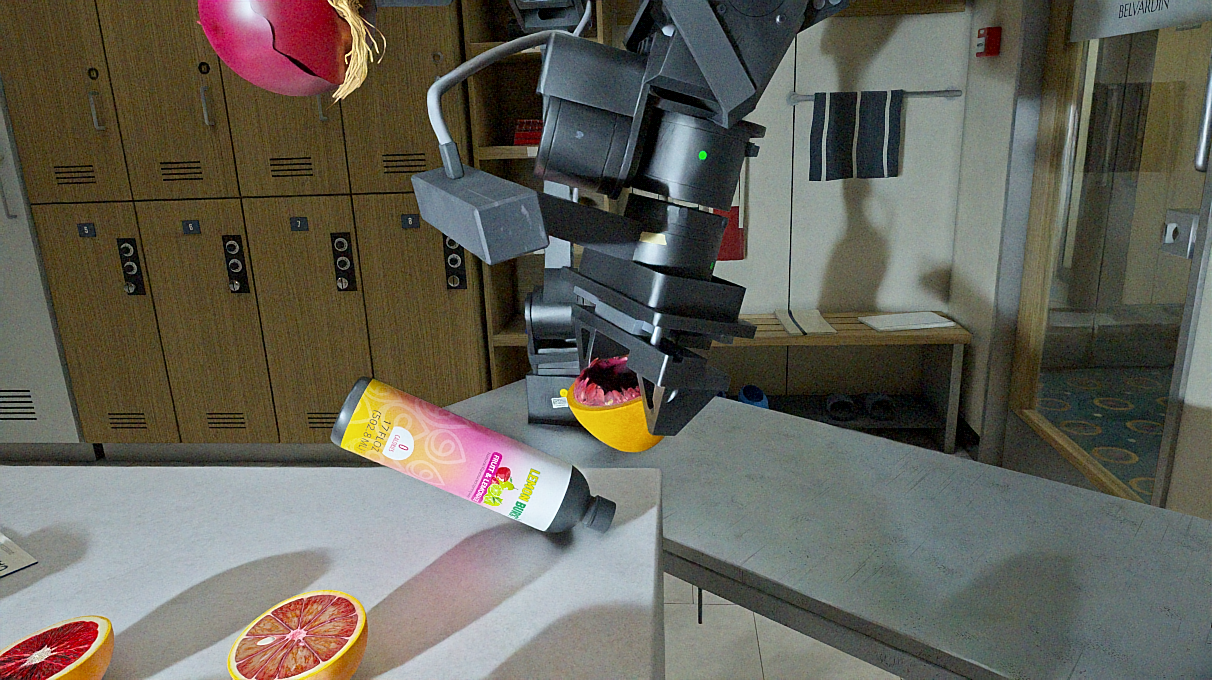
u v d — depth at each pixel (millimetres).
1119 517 765
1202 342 1558
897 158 2790
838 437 972
